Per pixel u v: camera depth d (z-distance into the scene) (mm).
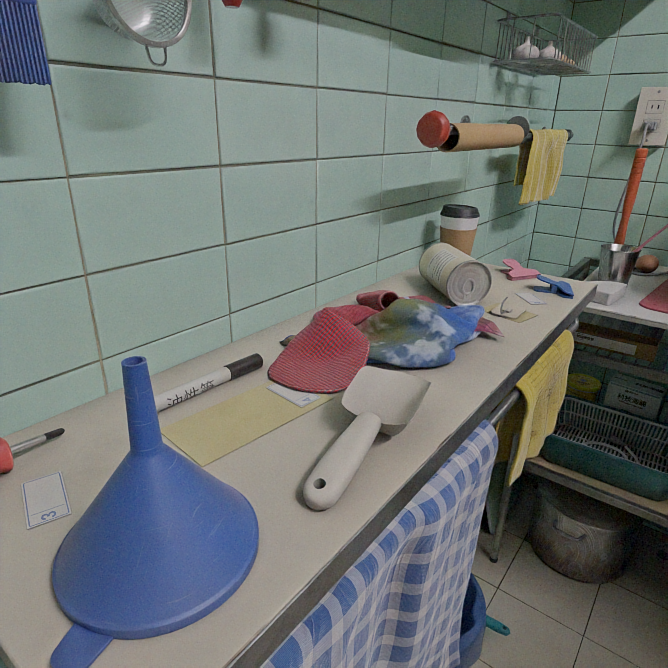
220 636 246
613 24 1170
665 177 1196
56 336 412
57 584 263
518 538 1424
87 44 374
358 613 348
